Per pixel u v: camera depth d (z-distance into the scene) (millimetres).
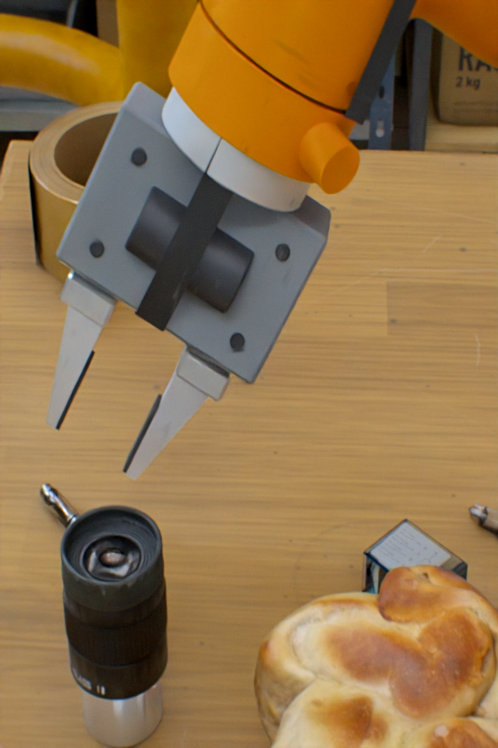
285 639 544
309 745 505
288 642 545
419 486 704
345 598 550
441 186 891
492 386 757
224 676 621
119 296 629
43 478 709
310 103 574
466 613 539
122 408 745
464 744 504
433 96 2488
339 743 505
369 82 574
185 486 704
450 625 537
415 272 828
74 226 620
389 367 768
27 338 786
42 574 664
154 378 762
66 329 647
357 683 529
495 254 840
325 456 719
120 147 606
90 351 650
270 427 735
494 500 697
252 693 615
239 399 750
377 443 726
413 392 753
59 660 628
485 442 726
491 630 541
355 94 576
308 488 703
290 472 711
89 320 644
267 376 763
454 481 706
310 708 521
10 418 740
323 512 691
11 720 605
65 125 844
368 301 809
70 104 2431
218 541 678
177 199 611
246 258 611
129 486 705
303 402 748
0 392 755
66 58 1966
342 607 548
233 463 716
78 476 710
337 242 849
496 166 907
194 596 654
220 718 606
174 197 611
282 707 542
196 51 584
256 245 615
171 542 678
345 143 575
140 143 605
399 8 561
